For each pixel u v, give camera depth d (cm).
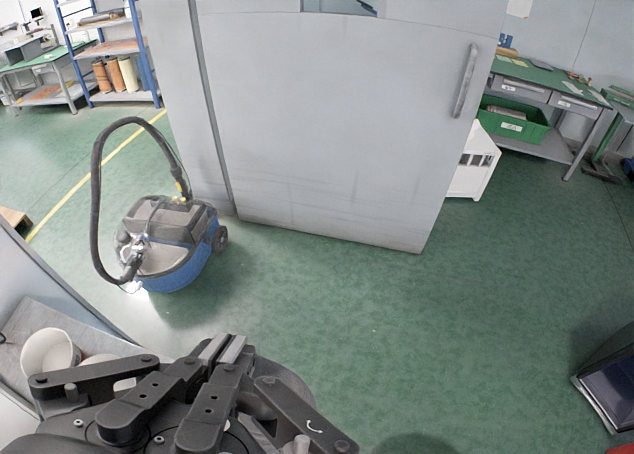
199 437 8.5
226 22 100.2
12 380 55.5
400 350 144.8
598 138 249.0
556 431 112.6
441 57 94.4
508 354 140.9
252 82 120.3
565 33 187.0
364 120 123.3
